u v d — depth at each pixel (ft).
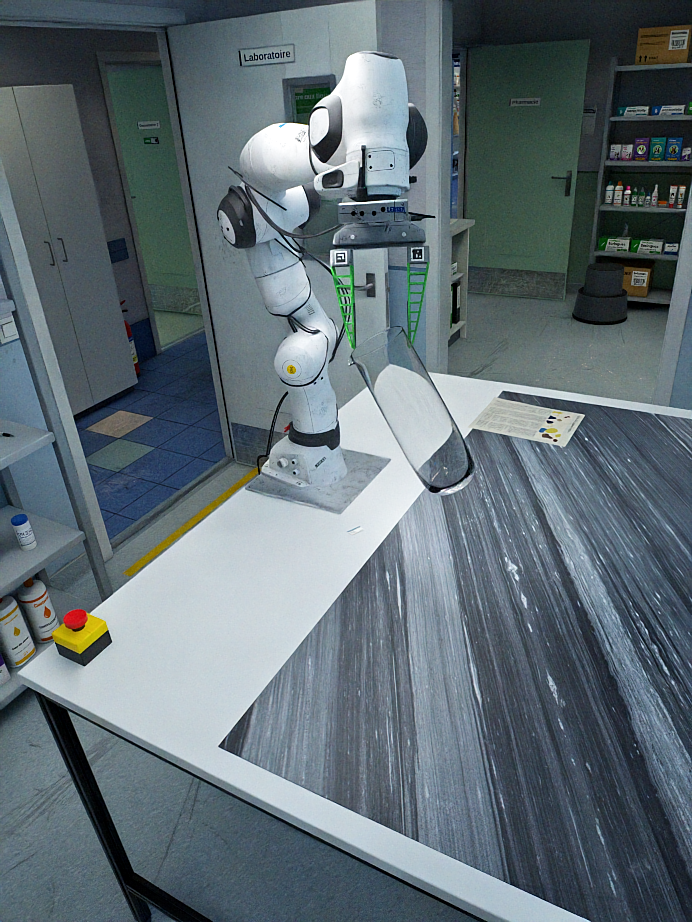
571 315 18.193
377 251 8.610
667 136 16.919
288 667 3.717
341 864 5.584
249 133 8.711
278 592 4.290
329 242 9.856
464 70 17.871
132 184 19.033
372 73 2.778
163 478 11.541
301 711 3.446
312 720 3.392
